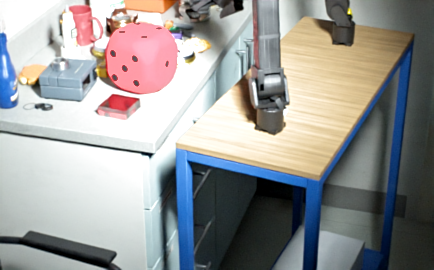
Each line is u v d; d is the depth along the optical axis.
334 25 2.364
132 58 2.096
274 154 1.846
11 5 2.258
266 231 3.179
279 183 3.342
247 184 3.074
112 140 1.978
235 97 2.092
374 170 3.200
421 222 3.226
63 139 2.019
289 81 2.172
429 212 3.196
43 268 2.247
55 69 2.138
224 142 1.894
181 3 2.591
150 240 2.100
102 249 1.980
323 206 3.325
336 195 3.292
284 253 2.646
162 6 2.653
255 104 1.894
